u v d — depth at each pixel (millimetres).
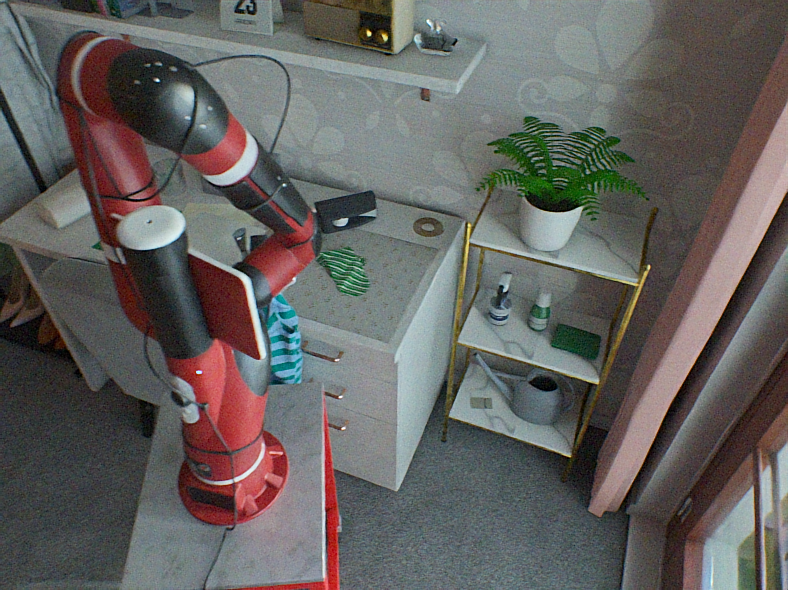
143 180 928
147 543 1102
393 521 1895
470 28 1412
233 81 1761
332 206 1684
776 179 1034
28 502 1938
